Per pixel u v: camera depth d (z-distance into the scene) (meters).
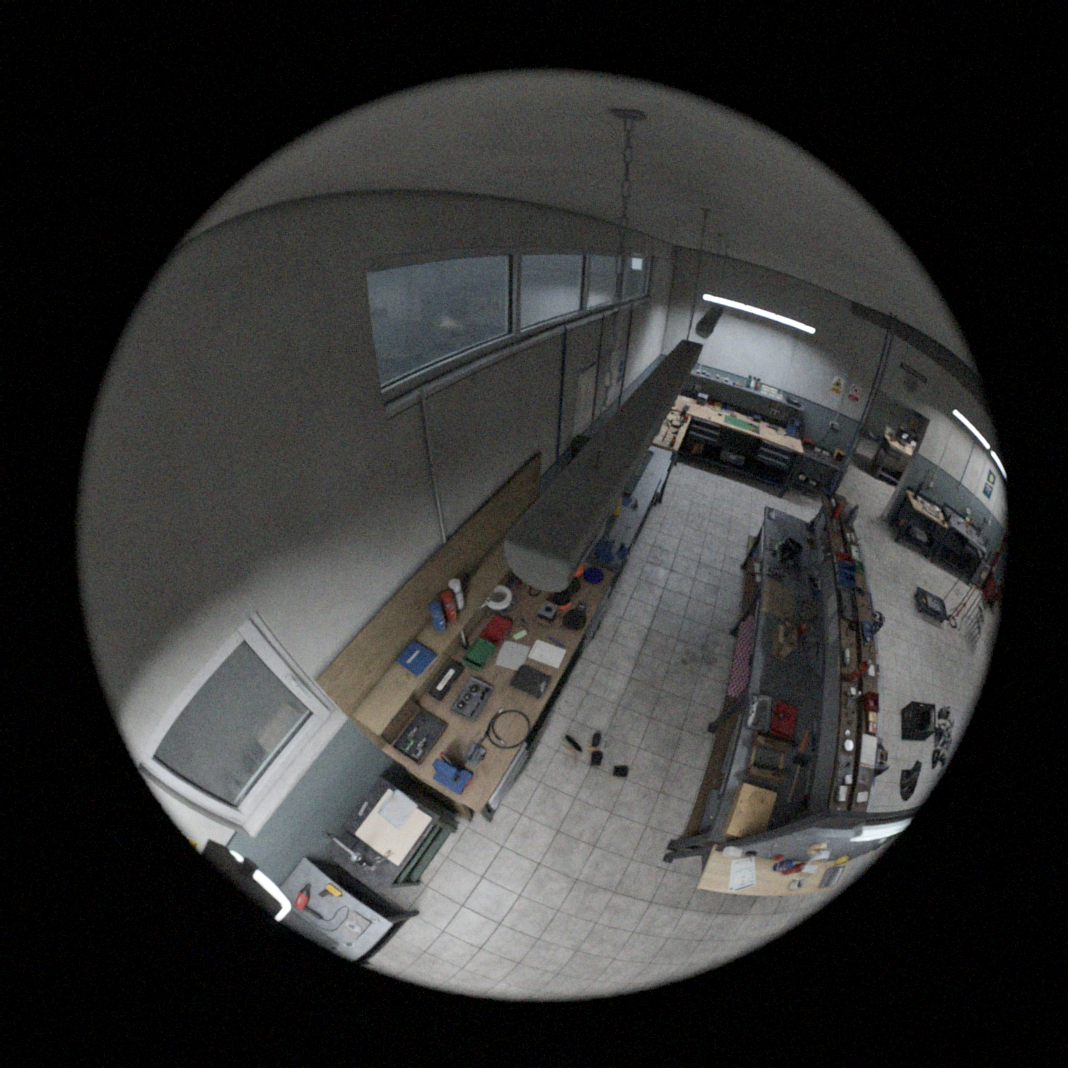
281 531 1.053
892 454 5.906
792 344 4.662
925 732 2.206
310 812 1.444
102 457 0.399
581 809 2.439
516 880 1.997
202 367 0.628
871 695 1.631
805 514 5.262
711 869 1.407
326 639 1.377
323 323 0.918
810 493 5.727
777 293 4.303
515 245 1.556
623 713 3.054
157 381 0.513
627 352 3.911
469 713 2.152
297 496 1.075
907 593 3.996
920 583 4.134
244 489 0.883
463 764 1.914
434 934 1.560
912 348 3.413
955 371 1.259
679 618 3.815
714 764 2.476
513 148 0.525
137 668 0.579
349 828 1.531
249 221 0.509
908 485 4.674
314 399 1.008
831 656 2.295
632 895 1.883
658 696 3.171
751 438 5.935
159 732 0.665
